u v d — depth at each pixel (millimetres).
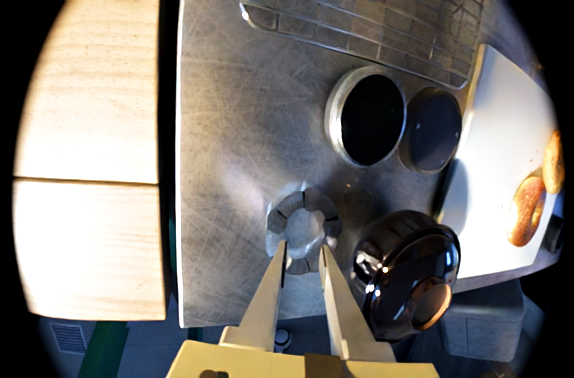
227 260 240
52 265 191
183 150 196
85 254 198
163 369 1394
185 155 197
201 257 231
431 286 196
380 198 268
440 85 243
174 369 75
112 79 165
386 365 84
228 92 191
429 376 80
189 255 227
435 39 208
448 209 289
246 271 250
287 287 272
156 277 224
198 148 199
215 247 231
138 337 1274
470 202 298
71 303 208
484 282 400
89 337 1189
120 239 203
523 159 308
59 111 159
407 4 206
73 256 195
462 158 269
